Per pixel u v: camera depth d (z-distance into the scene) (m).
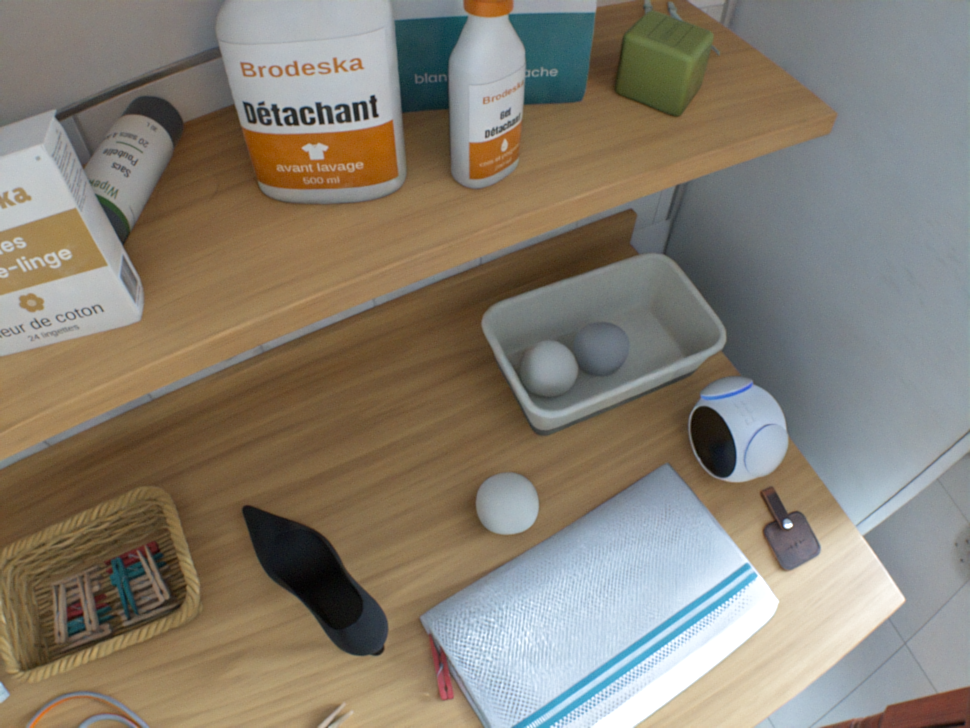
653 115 0.521
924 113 0.541
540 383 0.786
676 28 0.493
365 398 0.834
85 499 0.748
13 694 0.606
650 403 0.833
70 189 0.308
